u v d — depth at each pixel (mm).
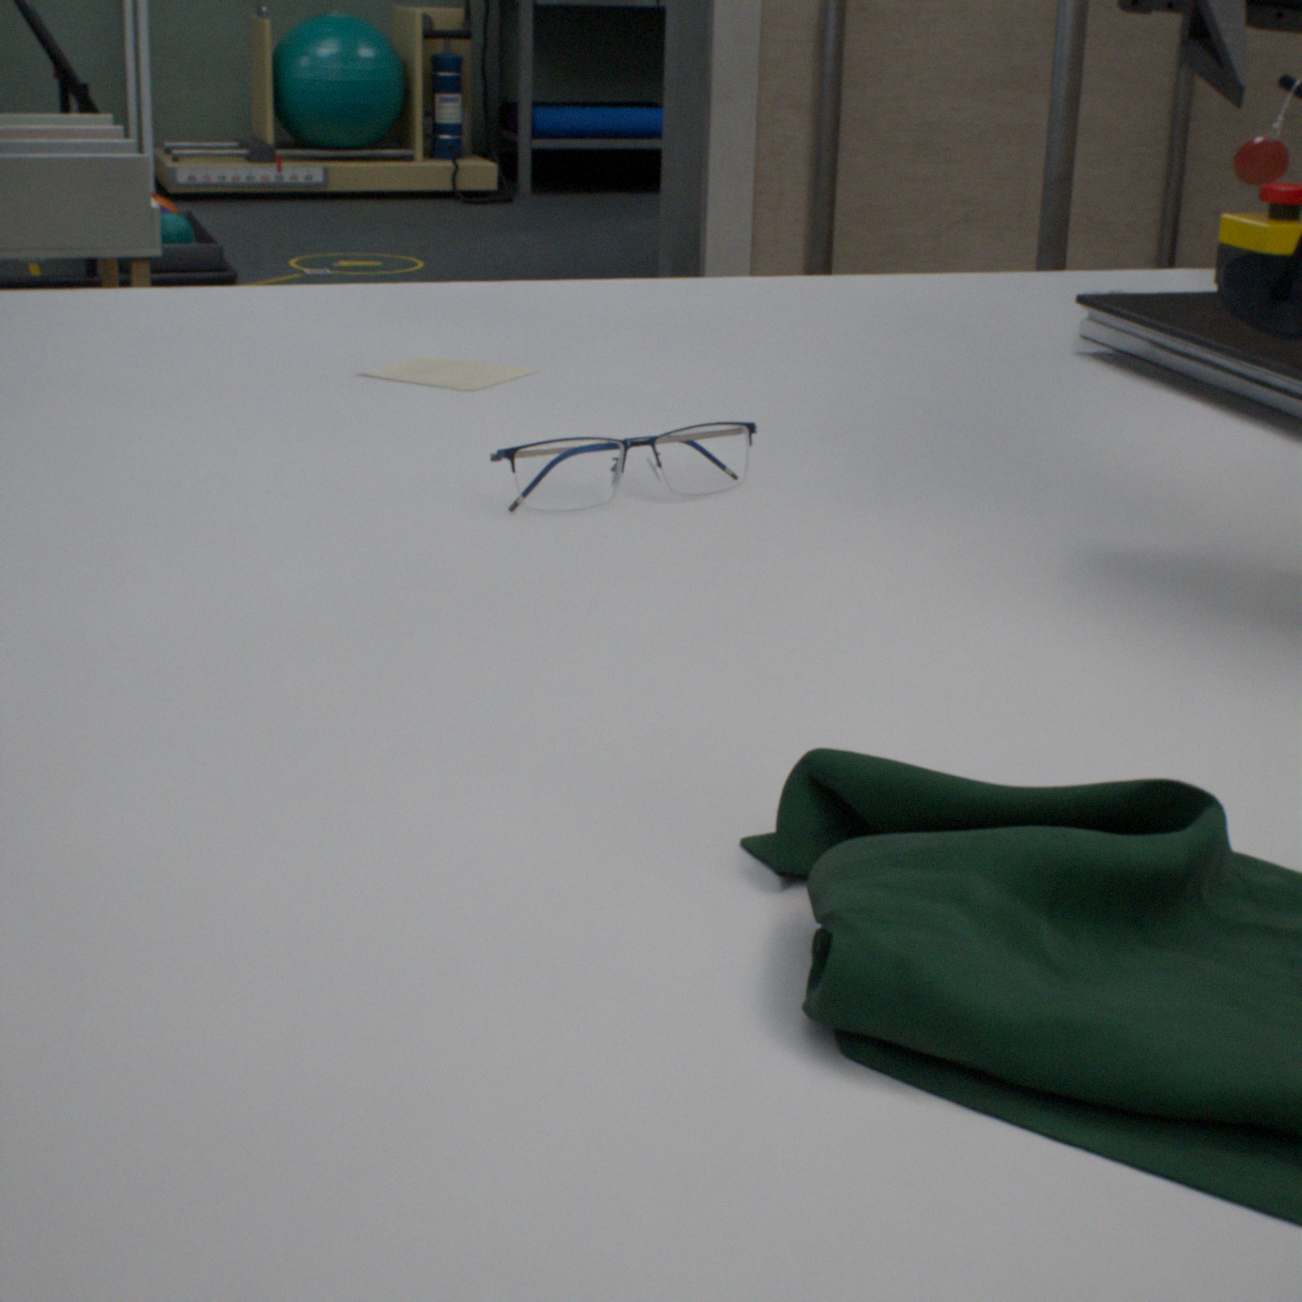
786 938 587
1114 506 1041
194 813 656
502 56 8458
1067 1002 512
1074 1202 469
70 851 627
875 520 1003
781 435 1163
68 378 1248
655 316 1500
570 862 630
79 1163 472
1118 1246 454
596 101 8621
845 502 1033
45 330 1386
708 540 962
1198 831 576
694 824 660
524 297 1559
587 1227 455
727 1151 485
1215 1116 492
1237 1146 490
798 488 1055
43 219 4358
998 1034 504
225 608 848
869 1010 518
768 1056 526
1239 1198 471
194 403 1196
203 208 7497
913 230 3494
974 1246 453
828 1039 535
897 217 3479
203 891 604
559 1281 437
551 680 780
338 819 655
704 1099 506
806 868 616
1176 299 1403
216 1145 481
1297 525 1017
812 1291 436
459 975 561
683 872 626
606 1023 539
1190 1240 457
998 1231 458
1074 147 2656
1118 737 742
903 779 610
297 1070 513
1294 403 1242
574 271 6409
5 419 1145
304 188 7770
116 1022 532
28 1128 485
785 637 835
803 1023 542
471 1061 519
